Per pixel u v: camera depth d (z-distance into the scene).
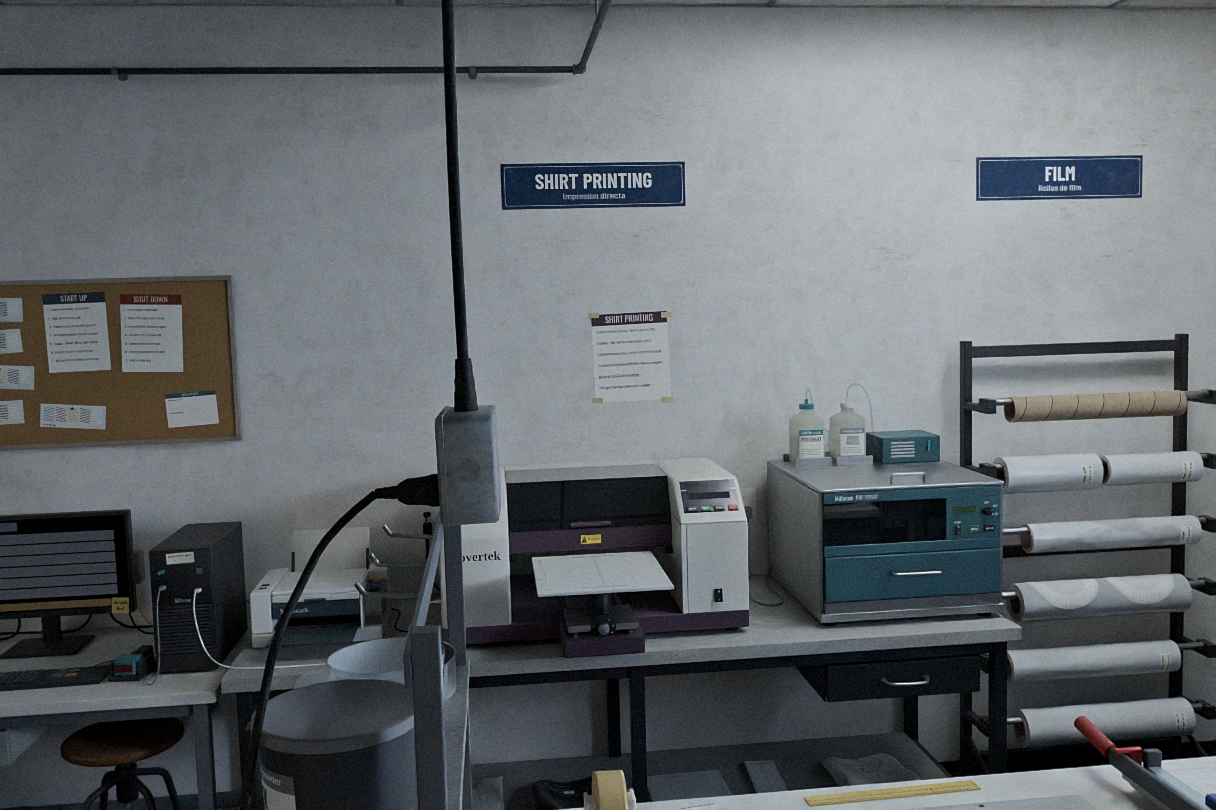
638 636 2.902
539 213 3.597
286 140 3.485
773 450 3.757
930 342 3.790
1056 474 3.563
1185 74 3.815
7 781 3.552
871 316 3.757
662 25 3.592
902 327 3.774
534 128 3.572
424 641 0.891
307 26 3.463
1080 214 3.814
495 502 0.991
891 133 3.711
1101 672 3.656
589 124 3.591
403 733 0.938
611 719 3.708
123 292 3.455
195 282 3.477
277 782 0.922
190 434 3.515
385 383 3.585
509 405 3.638
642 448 3.703
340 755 0.909
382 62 3.499
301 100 3.480
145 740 3.096
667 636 3.113
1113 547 3.645
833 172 3.700
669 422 3.706
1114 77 3.786
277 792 0.924
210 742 2.956
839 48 3.666
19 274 3.425
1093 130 3.794
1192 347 3.905
